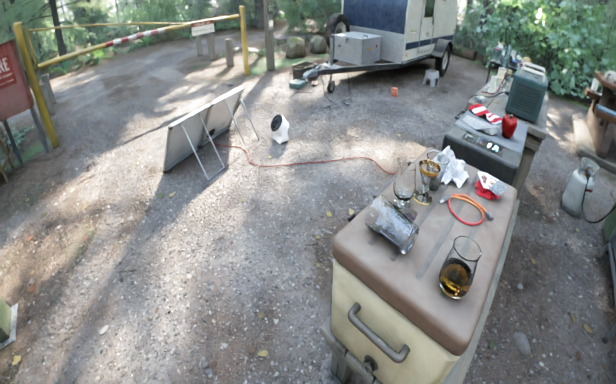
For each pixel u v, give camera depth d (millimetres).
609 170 2612
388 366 727
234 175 2483
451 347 518
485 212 789
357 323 684
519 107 1438
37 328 1199
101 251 1718
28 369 1013
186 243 1826
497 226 739
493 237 705
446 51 5143
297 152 2802
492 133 1173
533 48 5433
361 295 705
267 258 1746
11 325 1160
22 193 2235
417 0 3995
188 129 2449
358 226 754
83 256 1668
